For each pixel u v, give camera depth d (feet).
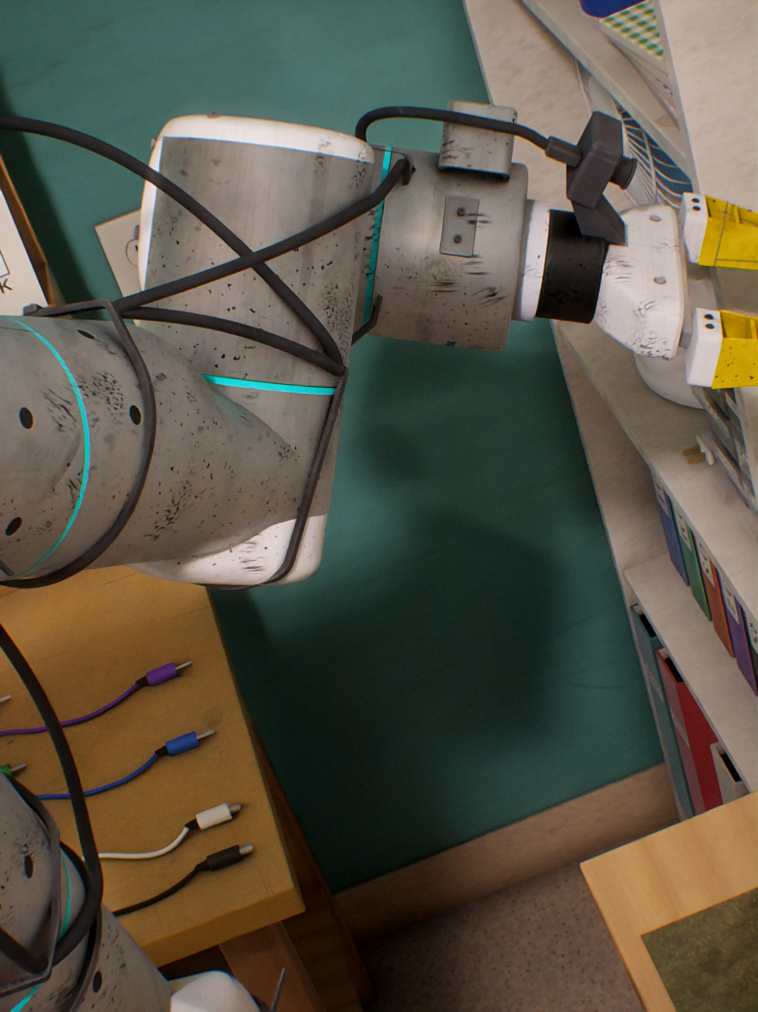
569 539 6.702
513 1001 7.122
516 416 6.352
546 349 6.232
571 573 6.791
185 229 2.781
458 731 7.084
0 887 2.011
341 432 6.217
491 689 7.007
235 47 5.388
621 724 7.275
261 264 2.721
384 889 7.413
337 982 6.508
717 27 3.493
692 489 5.217
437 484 6.428
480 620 6.809
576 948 7.233
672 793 7.506
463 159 3.069
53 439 2.260
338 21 5.420
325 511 2.928
